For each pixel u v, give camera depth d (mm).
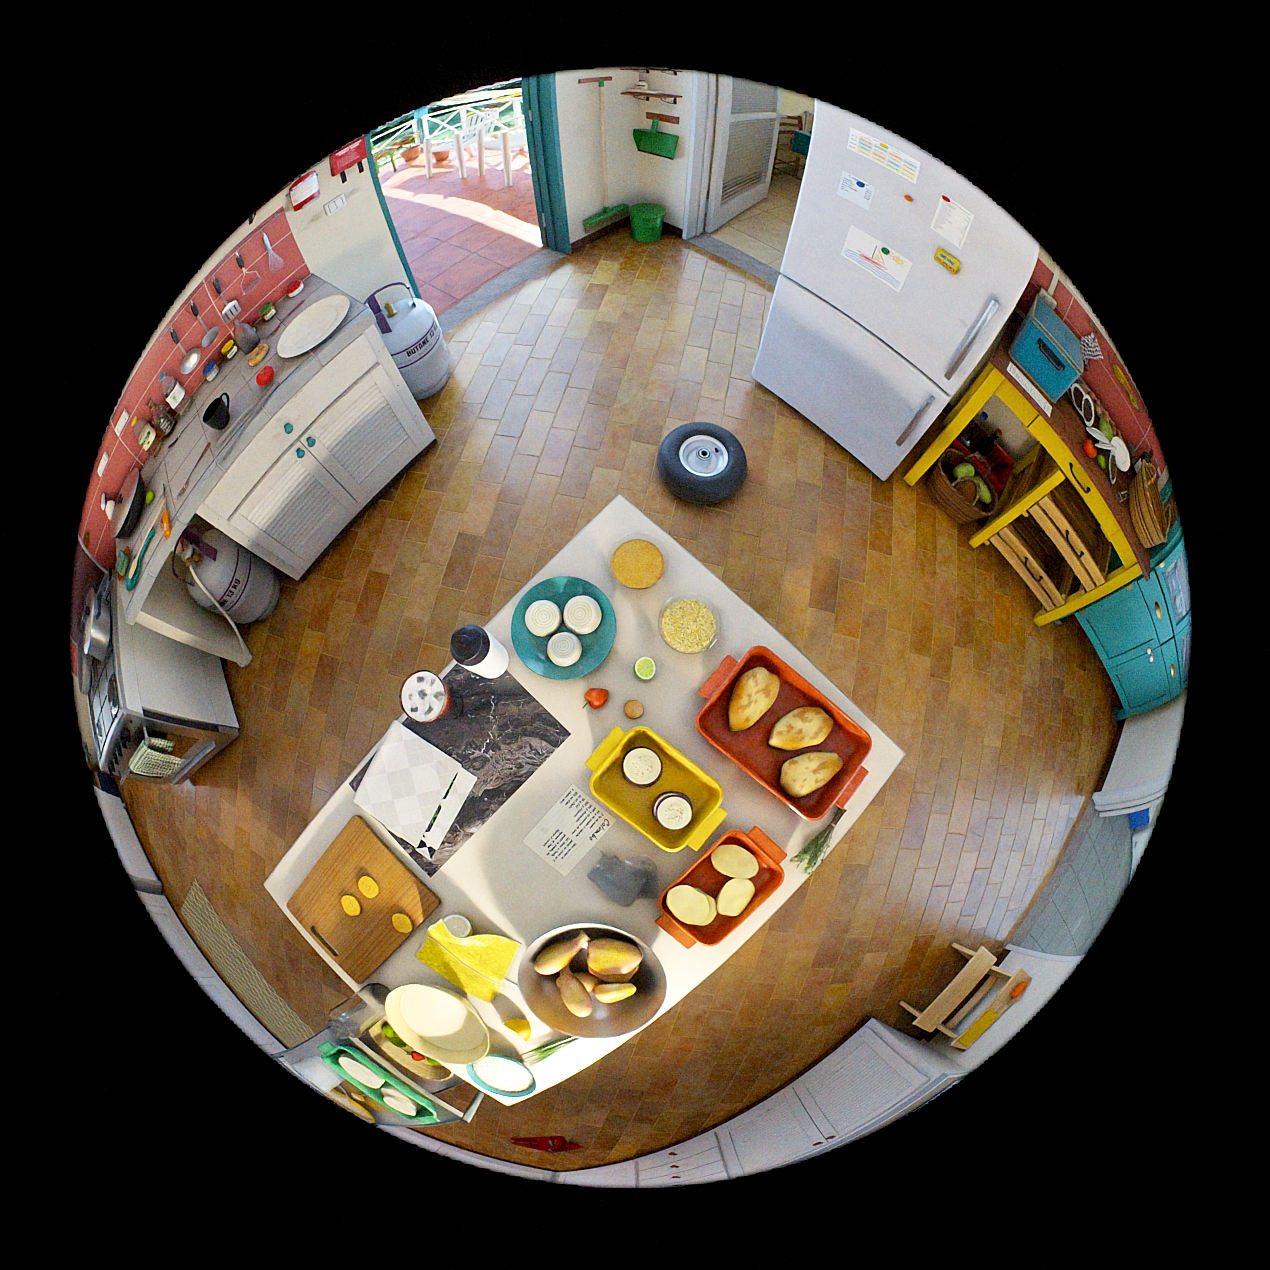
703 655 1028
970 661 1807
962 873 1610
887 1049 1125
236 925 1518
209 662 1681
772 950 1576
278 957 1501
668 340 2140
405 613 1857
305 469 1468
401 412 1669
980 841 1637
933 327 1156
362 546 1920
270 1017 1361
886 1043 1183
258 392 1124
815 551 1907
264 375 1080
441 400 2074
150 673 1191
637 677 1019
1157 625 1097
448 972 869
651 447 2004
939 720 1757
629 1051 1474
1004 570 1896
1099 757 1681
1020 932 1501
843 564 1895
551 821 956
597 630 1030
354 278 1482
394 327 1642
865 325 1368
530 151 1587
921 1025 1243
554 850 943
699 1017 1512
